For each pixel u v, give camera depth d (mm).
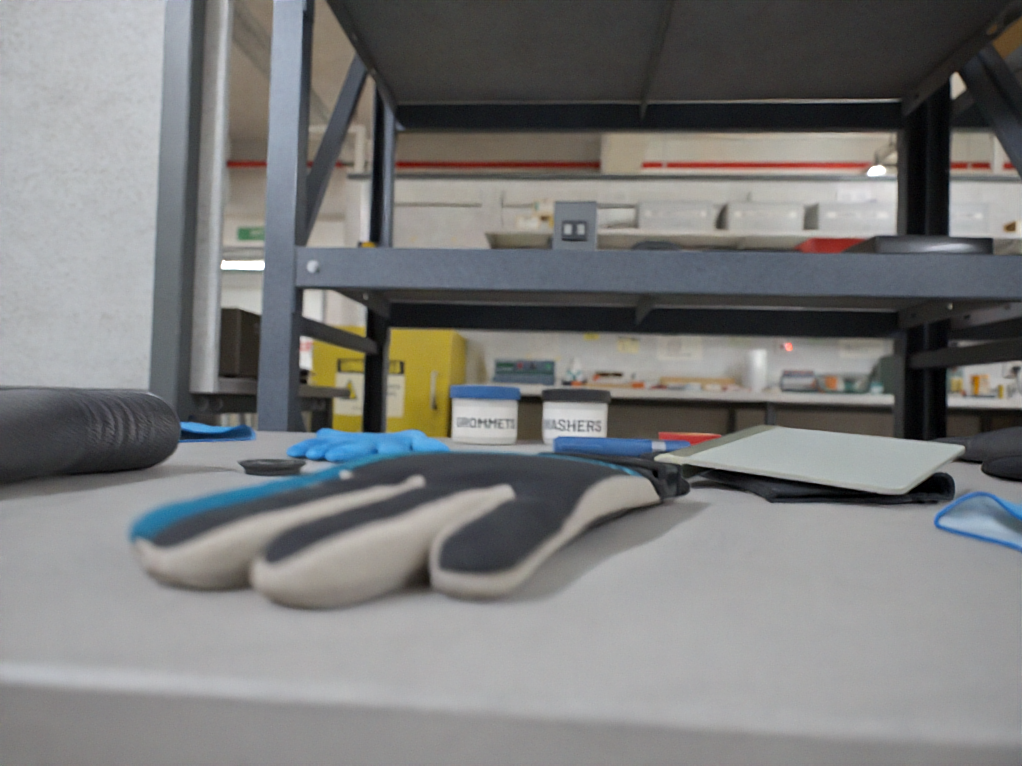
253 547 168
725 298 1450
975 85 1293
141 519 189
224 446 637
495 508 195
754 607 164
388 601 160
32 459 320
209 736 112
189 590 164
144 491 328
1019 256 986
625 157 4920
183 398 989
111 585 167
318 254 1066
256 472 406
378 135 1676
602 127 1602
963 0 1173
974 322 1435
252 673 116
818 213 3270
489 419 768
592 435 782
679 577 191
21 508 271
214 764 112
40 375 1028
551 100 1605
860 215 3248
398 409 3133
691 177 3581
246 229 6462
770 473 371
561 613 155
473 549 161
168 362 971
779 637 143
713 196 3538
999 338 1520
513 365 3180
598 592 173
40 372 1028
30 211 1037
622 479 254
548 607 159
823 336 1550
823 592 180
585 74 1474
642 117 1590
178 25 985
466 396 771
